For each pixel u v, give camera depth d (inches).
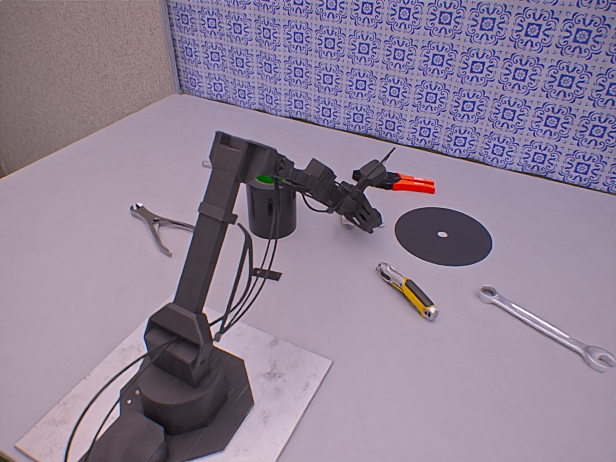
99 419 29.04
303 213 47.28
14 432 28.70
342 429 29.13
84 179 51.70
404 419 29.73
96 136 59.89
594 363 32.76
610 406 30.74
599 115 47.93
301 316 36.40
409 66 54.06
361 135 65.63
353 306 37.32
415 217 46.90
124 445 25.60
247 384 30.73
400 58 54.17
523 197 50.26
